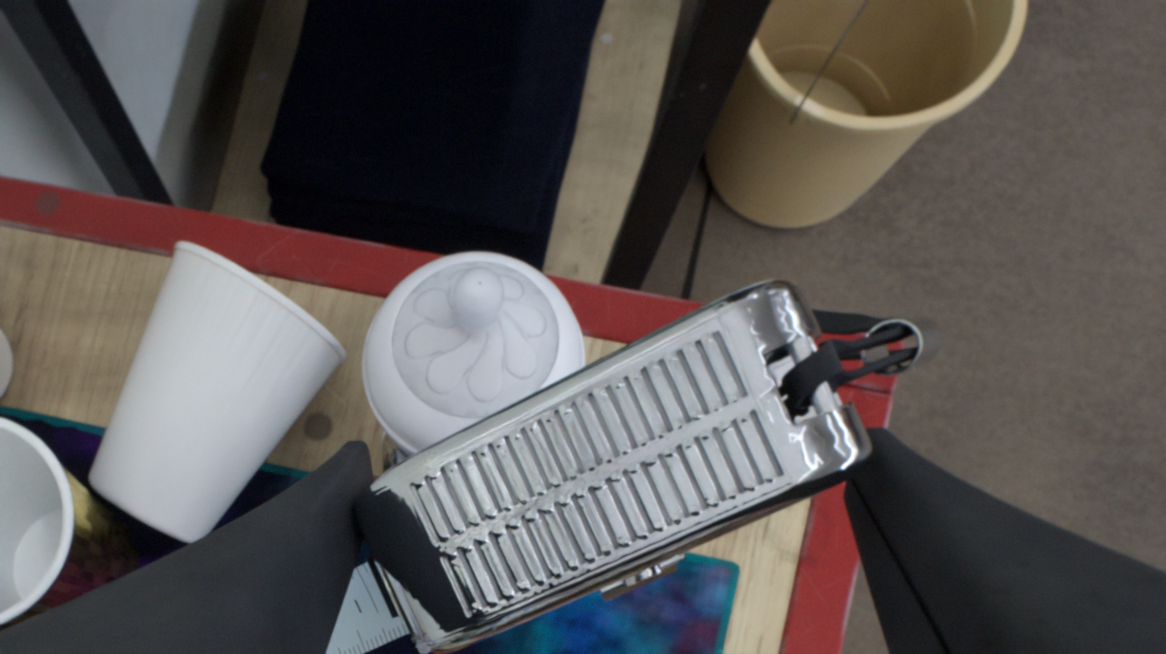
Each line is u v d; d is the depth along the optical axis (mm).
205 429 336
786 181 1048
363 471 130
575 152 973
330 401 395
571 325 263
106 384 405
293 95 874
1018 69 1158
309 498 113
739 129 1035
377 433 392
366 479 132
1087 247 1132
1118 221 1131
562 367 260
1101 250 1130
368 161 865
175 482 342
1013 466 1118
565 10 860
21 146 692
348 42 879
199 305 325
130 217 409
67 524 299
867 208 1160
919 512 95
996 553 83
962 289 1141
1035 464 1116
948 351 1136
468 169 855
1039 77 1155
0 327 412
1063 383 1121
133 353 405
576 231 965
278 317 325
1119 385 1115
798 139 974
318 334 336
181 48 918
